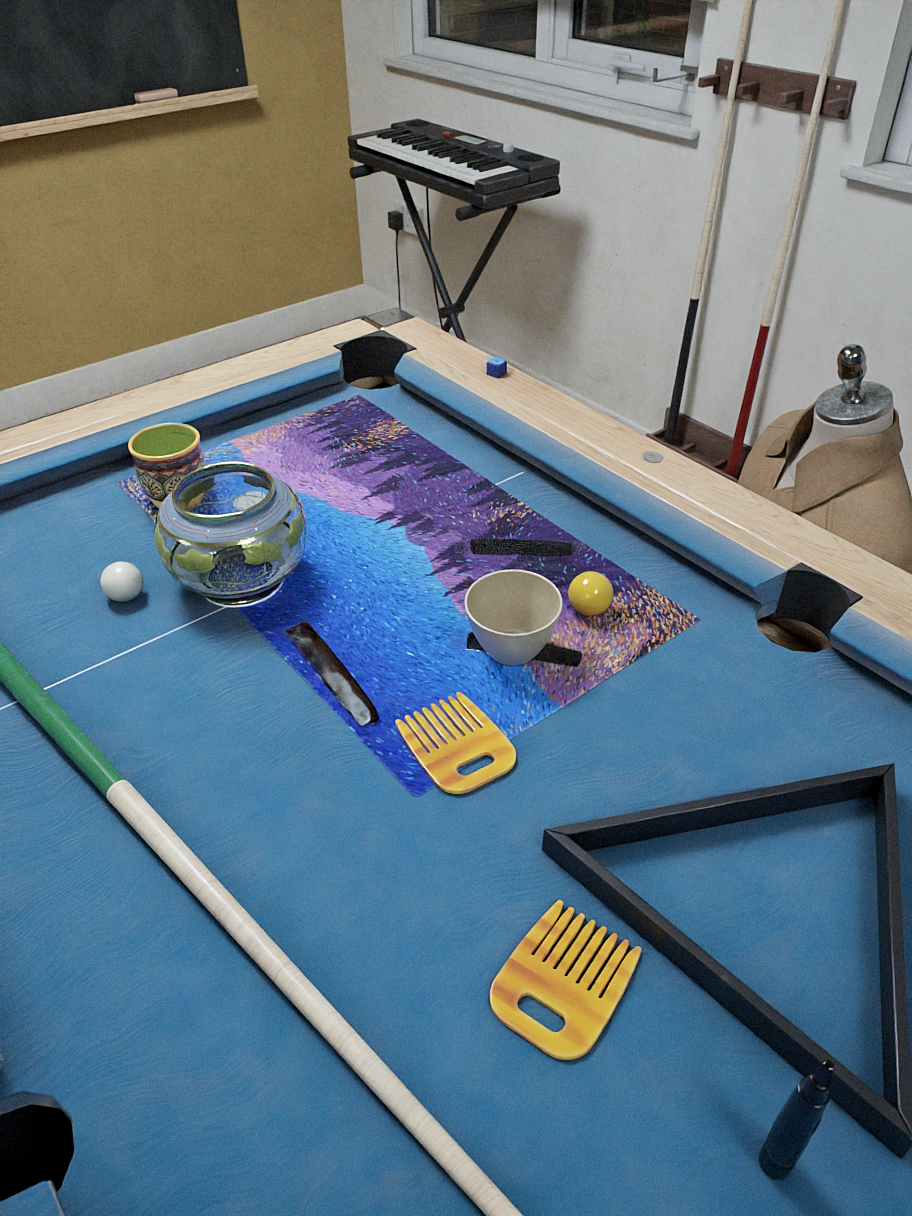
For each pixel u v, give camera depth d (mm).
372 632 1024
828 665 972
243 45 2869
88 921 758
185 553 978
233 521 979
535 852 801
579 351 2768
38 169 2691
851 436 1315
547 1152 619
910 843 801
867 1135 624
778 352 2216
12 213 2707
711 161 2149
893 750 881
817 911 753
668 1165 612
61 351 2995
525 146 2600
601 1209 593
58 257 2846
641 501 1144
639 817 789
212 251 3141
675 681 958
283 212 3229
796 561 1041
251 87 2876
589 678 962
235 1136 631
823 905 757
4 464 1238
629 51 2297
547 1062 665
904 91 1823
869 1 1741
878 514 1287
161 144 2866
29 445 1274
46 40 2535
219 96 2832
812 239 2028
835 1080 627
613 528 1169
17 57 2514
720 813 805
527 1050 671
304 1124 636
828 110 1817
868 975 710
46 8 2499
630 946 732
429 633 1021
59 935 749
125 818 823
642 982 709
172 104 2760
